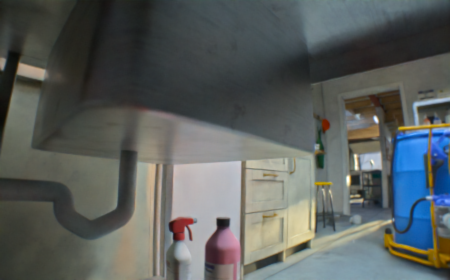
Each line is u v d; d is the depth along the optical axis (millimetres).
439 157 1302
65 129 296
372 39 467
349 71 522
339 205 3738
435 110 2944
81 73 220
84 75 212
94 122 257
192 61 260
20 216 630
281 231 1653
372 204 6058
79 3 344
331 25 439
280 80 400
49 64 491
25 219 638
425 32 415
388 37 452
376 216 3768
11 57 537
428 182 1320
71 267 713
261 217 1483
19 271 607
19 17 403
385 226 2814
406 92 3245
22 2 365
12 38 468
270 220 1565
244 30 341
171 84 237
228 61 305
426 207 1344
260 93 350
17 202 629
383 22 408
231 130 297
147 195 970
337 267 1479
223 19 308
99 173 837
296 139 418
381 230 2586
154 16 228
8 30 440
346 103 5753
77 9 344
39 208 672
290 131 405
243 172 1432
